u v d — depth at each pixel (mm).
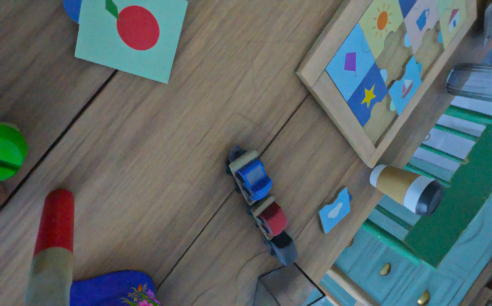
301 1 271
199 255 325
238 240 355
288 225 406
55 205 187
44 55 177
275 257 393
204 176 286
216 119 268
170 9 202
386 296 1409
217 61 246
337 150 404
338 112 352
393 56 385
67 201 197
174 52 216
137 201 254
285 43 280
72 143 206
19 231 208
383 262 1494
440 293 1287
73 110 198
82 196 224
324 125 365
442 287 1293
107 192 235
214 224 320
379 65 374
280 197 370
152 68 211
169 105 236
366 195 513
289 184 370
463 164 592
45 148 197
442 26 416
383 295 1419
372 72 361
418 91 449
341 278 585
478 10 485
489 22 487
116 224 251
